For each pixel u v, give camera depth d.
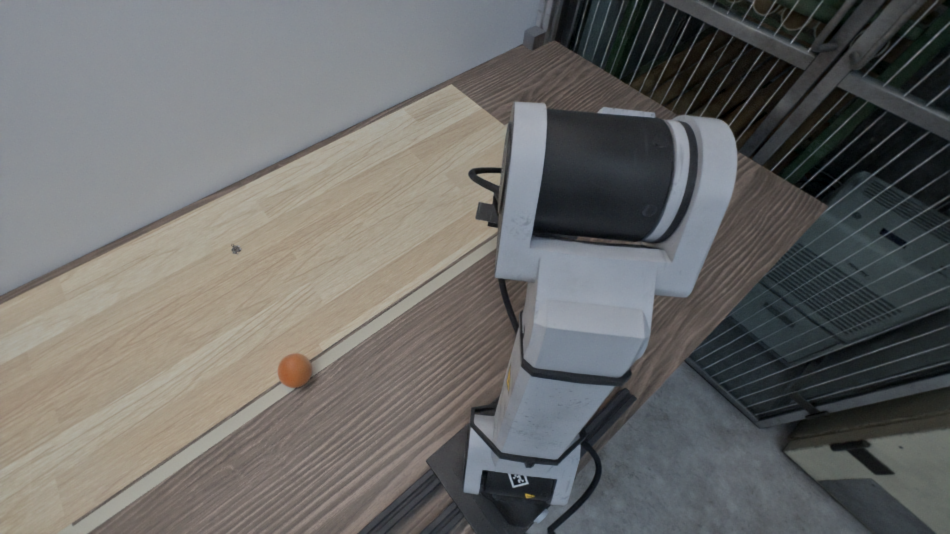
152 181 0.636
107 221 0.634
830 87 0.686
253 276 0.629
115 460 0.490
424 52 0.809
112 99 0.530
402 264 0.644
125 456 0.493
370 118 0.832
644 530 1.133
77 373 0.546
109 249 0.654
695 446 1.251
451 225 0.686
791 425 1.287
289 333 0.580
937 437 0.849
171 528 0.456
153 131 0.588
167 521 0.459
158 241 0.662
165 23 0.512
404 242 0.667
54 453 0.494
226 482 0.480
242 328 0.583
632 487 1.189
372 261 0.646
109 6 0.468
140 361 0.556
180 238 0.665
